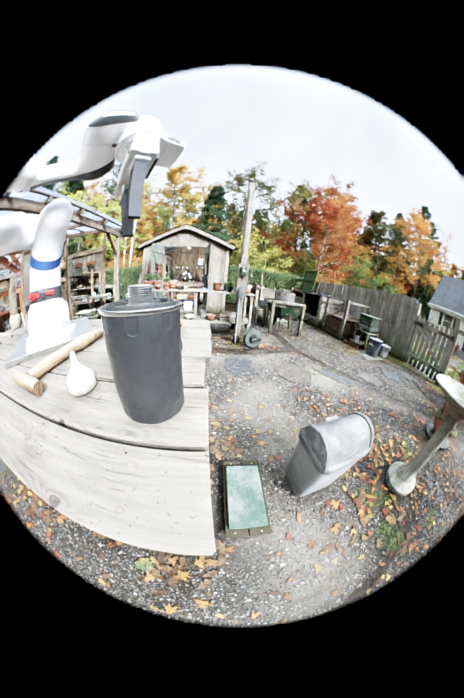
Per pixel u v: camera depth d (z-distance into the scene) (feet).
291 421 3.944
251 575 0.740
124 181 0.400
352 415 2.076
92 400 0.511
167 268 19.001
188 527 0.215
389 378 6.325
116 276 9.480
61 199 0.419
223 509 1.851
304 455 1.981
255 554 1.102
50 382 0.498
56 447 0.253
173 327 0.429
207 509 0.268
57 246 0.680
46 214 0.367
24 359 0.528
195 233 12.705
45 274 0.678
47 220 0.408
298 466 2.102
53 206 0.381
